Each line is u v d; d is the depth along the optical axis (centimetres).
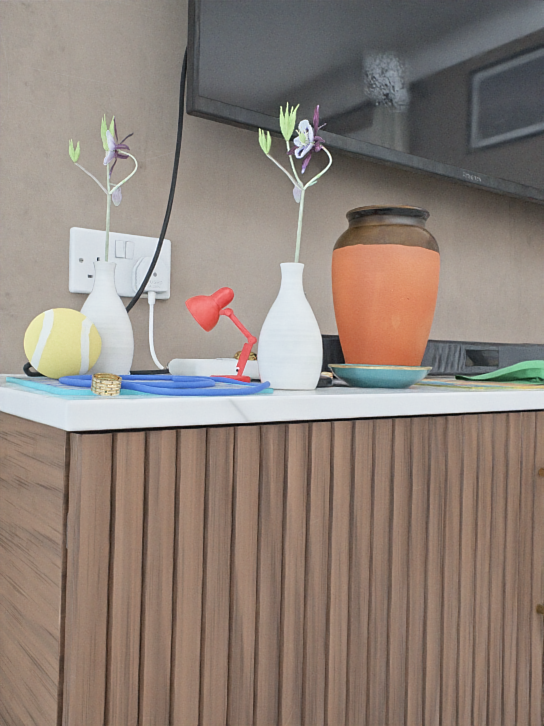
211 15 89.2
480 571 70.0
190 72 88.7
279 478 54.6
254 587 53.6
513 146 127.6
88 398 46.1
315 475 56.9
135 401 46.6
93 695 45.9
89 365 63.2
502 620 72.5
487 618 70.9
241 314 107.2
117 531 46.7
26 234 87.7
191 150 101.4
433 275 86.6
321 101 100.4
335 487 58.3
